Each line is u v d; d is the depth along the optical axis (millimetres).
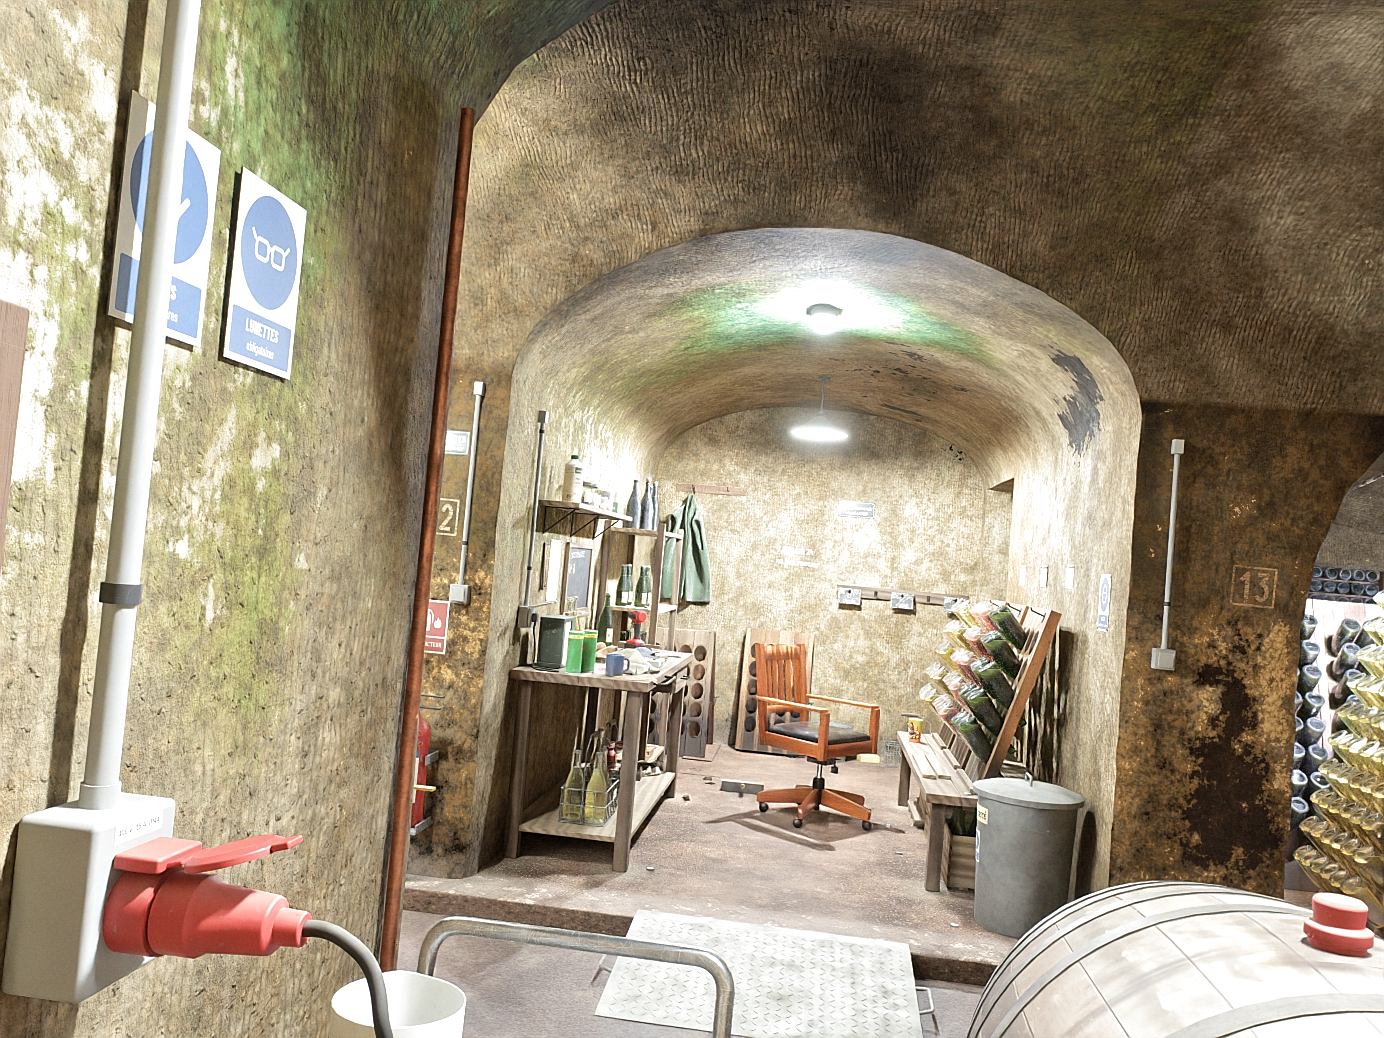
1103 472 4544
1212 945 1117
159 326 878
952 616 7924
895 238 3894
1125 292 3855
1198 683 4024
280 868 1254
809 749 5730
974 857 4783
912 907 4473
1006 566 7753
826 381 6872
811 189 3777
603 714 6877
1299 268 3730
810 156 3660
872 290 4585
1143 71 3131
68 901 812
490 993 3466
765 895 4465
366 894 1514
